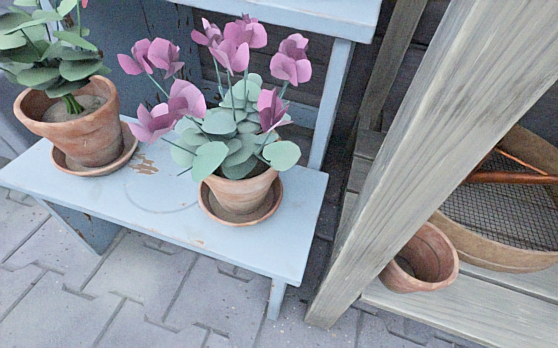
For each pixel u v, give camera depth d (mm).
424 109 183
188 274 675
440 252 430
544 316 454
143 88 664
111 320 602
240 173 335
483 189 592
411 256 477
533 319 450
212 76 913
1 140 538
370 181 286
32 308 606
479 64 155
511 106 166
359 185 595
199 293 644
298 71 276
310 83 821
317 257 719
